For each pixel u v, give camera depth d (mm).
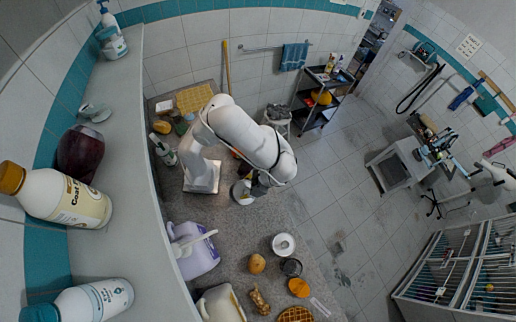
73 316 72
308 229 1576
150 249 198
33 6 126
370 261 1437
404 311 1014
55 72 221
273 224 726
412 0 1153
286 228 722
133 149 269
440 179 1830
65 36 249
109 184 232
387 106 2360
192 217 702
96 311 94
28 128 147
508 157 878
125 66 397
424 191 1921
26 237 105
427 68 1482
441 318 643
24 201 85
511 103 729
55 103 220
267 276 616
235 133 346
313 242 1516
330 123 2296
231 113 328
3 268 60
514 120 744
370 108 2630
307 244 1503
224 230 693
